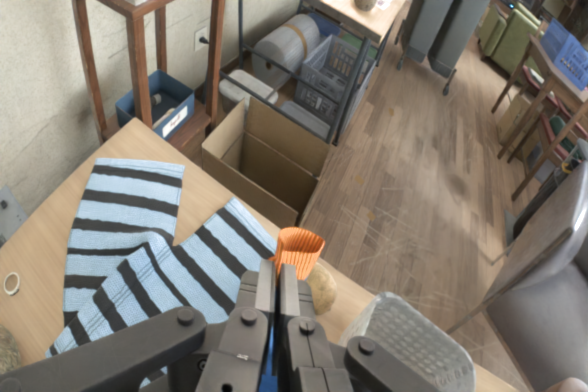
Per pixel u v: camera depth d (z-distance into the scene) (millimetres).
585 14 4312
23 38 584
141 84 586
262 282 108
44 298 239
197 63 1461
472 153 2083
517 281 816
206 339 80
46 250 265
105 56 901
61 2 653
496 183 1969
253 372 60
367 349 80
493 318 914
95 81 702
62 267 263
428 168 1806
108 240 291
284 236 148
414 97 2269
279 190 1297
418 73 2556
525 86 2310
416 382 72
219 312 292
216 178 959
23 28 572
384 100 2098
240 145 1229
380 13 922
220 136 1028
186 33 1272
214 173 949
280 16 2138
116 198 325
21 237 260
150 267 288
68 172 934
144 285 278
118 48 943
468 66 3175
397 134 1908
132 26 497
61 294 249
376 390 72
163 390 76
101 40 855
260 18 1870
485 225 1671
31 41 612
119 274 263
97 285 265
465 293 1345
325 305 292
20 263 246
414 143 1910
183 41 1279
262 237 354
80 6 559
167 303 280
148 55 1108
